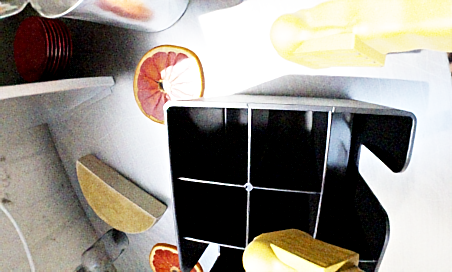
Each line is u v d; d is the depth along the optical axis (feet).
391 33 0.191
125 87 0.904
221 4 0.733
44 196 1.019
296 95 0.742
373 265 0.452
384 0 0.190
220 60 0.780
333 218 0.632
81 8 0.448
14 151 0.931
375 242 0.464
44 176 1.050
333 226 0.596
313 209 0.536
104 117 0.969
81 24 0.896
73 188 1.194
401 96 0.649
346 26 0.229
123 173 1.012
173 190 0.525
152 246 1.079
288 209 0.693
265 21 0.711
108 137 0.988
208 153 0.692
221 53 0.773
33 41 0.828
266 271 0.284
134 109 0.916
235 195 0.785
